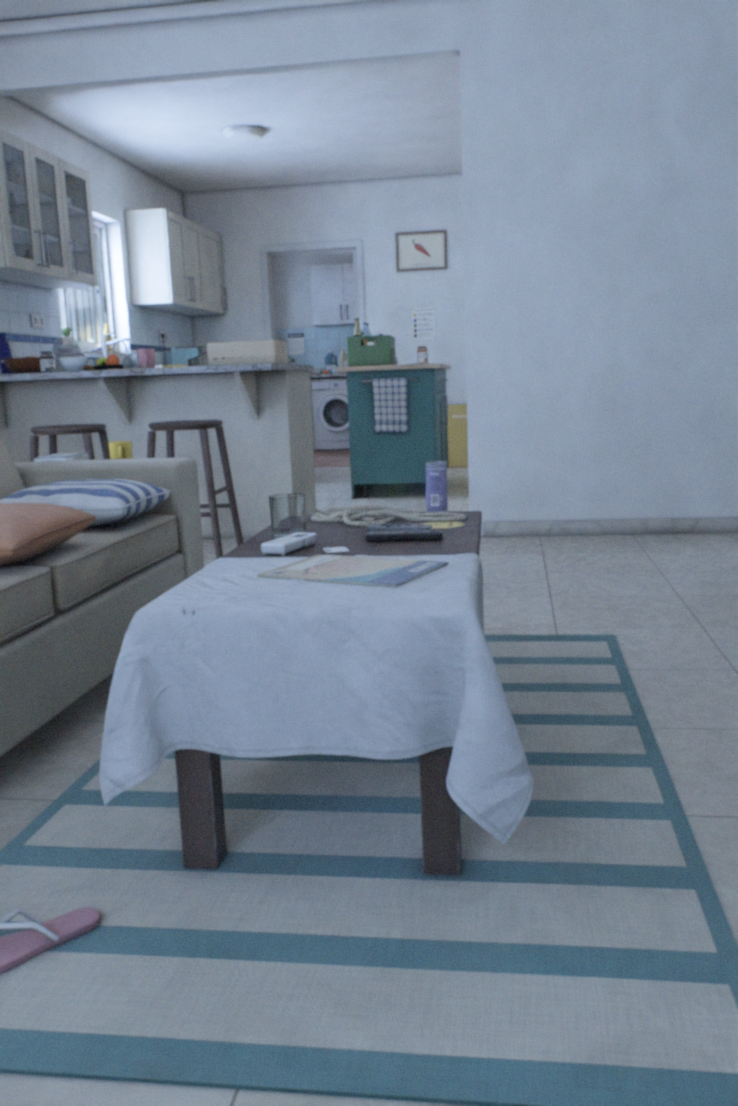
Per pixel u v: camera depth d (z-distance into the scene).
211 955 1.372
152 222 7.686
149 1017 1.241
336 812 1.813
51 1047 1.191
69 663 2.207
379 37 4.573
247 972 1.328
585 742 2.110
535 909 1.457
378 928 1.423
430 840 1.557
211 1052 1.171
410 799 1.857
